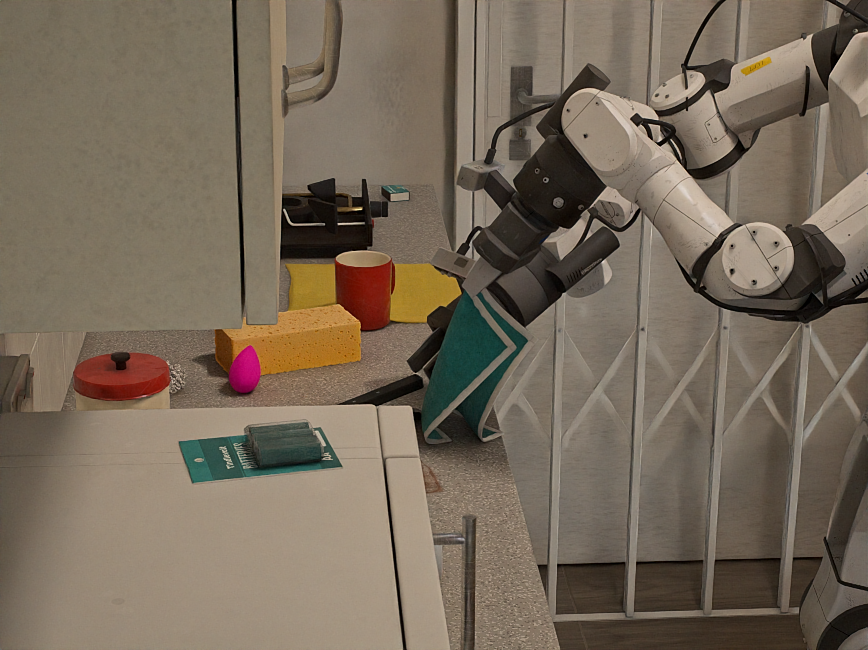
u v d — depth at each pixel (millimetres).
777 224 3603
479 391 2148
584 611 3645
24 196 979
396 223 3066
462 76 3214
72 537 1325
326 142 3292
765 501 3806
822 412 3499
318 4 3208
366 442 1494
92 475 1429
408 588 1256
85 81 961
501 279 2242
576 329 3648
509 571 1862
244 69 966
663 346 3673
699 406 3723
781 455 3773
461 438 2191
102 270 996
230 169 982
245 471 1434
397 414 1557
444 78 3268
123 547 1310
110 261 995
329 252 2908
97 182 979
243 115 974
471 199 3292
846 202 1862
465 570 1475
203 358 2447
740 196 3578
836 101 2124
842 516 2301
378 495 1396
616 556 3825
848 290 1862
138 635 1189
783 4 3456
